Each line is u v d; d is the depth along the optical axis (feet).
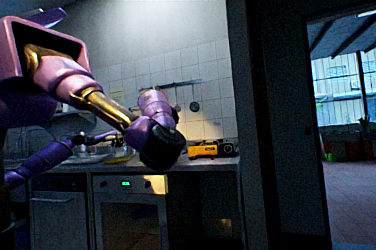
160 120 1.901
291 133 4.572
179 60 5.555
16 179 2.716
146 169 3.371
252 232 2.343
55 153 3.160
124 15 6.217
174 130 1.737
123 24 6.224
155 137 1.479
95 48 6.589
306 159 4.460
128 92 6.113
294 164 4.539
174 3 5.640
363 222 5.227
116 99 6.250
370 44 13.484
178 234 3.657
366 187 7.702
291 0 4.623
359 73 13.669
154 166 1.540
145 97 2.358
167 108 2.236
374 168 10.260
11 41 1.413
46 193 4.248
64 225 4.054
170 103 5.624
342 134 12.974
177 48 5.582
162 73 5.728
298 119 4.528
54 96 1.602
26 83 1.765
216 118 5.170
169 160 1.577
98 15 6.572
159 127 1.623
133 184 3.536
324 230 4.319
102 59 6.481
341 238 4.626
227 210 5.031
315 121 4.414
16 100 1.758
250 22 2.265
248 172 2.371
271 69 4.741
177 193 3.785
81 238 3.895
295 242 4.503
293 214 4.527
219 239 5.028
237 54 2.440
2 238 1.929
